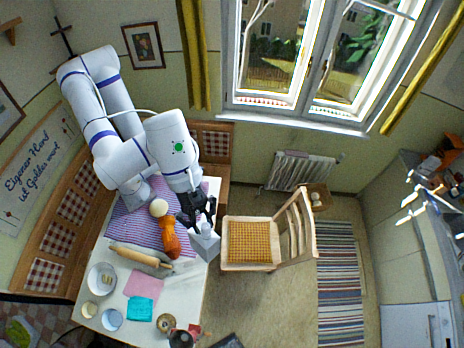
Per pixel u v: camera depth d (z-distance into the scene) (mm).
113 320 737
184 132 412
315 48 881
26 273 737
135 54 984
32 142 822
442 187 921
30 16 586
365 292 1371
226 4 786
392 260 1230
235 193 2066
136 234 1032
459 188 884
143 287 855
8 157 678
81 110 495
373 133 1225
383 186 1518
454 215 909
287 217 1161
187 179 437
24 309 1164
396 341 873
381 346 1041
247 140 1525
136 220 1086
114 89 727
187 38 832
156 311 789
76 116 504
